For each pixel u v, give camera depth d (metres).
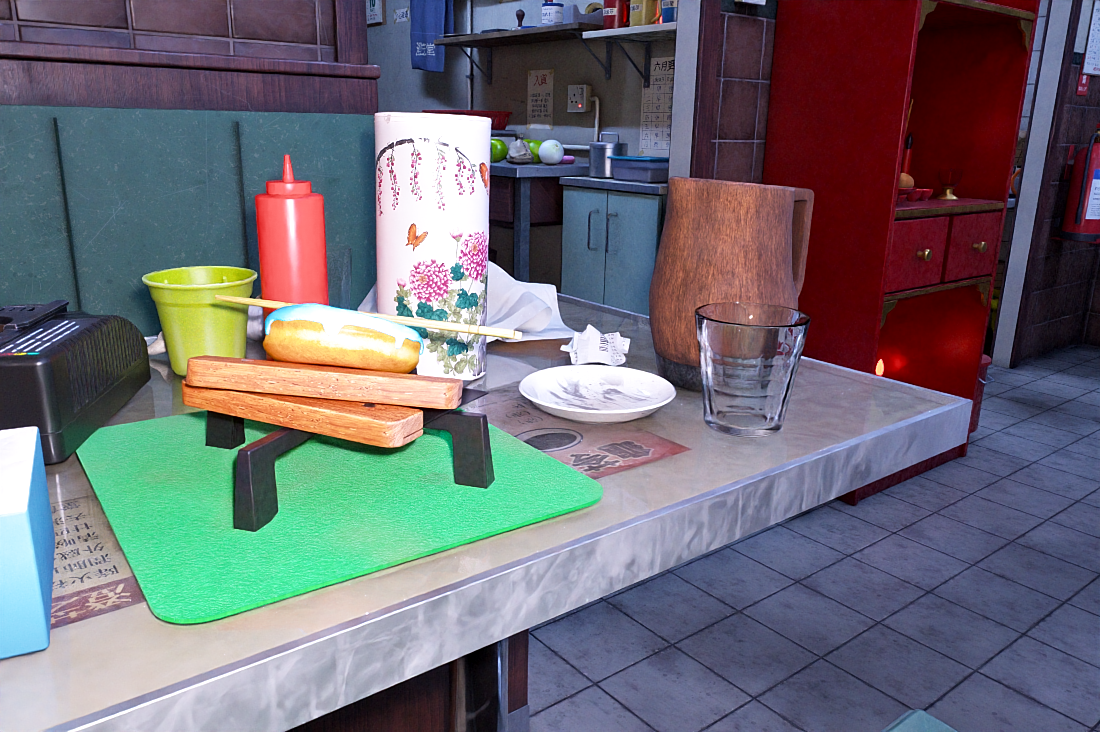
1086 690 1.539
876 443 0.633
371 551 0.439
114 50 1.184
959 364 2.602
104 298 1.212
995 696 1.517
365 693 0.389
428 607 0.401
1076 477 2.504
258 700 0.355
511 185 2.567
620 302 2.467
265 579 0.410
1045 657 1.634
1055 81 3.360
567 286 2.649
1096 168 3.439
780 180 2.302
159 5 1.339
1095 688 1.545
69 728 0.311
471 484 0.520
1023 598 1.841
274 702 0.360
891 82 2.015
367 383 0.475
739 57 2.187
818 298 2.264
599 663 1.585
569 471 0.547
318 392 0.475
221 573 0.415
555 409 0.620
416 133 0.673
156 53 1.218
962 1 2.053
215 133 1.258
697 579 1.889
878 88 2.043
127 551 0.434
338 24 1.510
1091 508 2.297
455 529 0.465
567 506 0.497
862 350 2.184
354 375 0.475
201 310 0.712
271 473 0.468
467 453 0.517
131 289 1.231
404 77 3.740
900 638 1.685
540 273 3.178
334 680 0.377
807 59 2.182
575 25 2.528
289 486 0.515
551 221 2.659
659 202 2.294
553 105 2.972
